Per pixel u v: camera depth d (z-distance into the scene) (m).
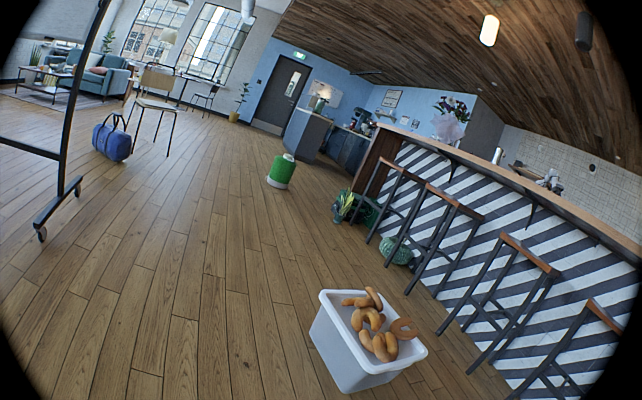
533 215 1.344
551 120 2.642
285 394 0.753
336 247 2.141
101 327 0.617
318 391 0.814
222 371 0.743
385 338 0.875
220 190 2.218
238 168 3.026
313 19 4.019
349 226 2.754
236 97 6.684
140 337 0.689
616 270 0.668
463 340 1.448
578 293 0.872
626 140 1.356
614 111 1.250
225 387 0.685
